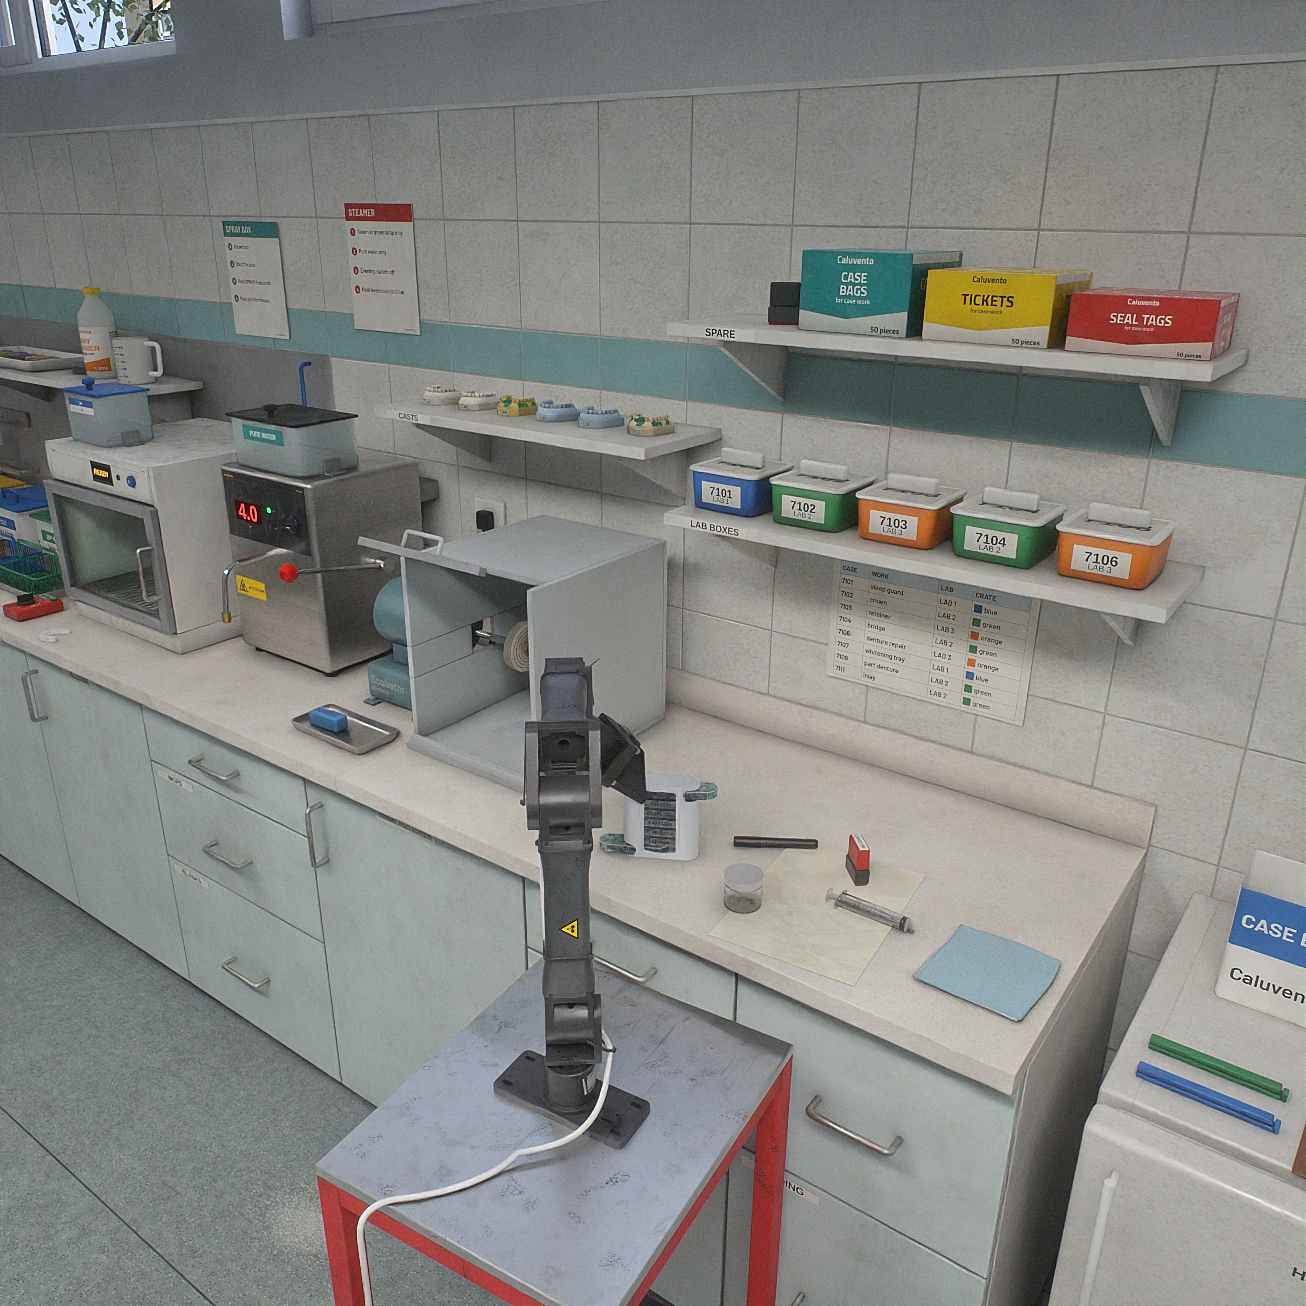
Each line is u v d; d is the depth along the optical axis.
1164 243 1.472
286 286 2.553
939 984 1.401
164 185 2.711
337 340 2.503
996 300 1.423
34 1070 2.482
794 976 1.423
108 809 2.598
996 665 1.786
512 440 2.276
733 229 1.839
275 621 2.343
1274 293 1.415
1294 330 1.414
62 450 2.464
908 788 1.894
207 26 2.451
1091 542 1.460
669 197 1.892
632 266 1.978
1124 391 1.556
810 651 1.997
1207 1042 1.388
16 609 2.598
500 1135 1.291
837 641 1.950
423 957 1.987
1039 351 1.382
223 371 2.793
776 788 1.889
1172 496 1.559
